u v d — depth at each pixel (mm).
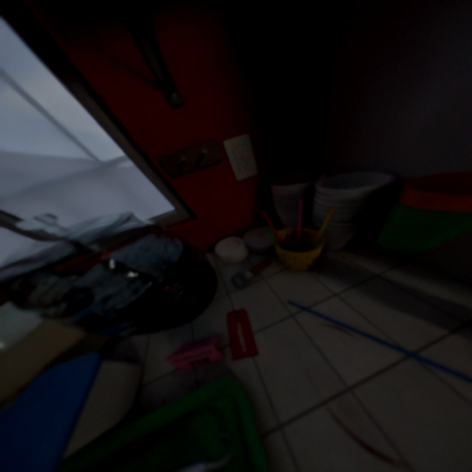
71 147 271
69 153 275
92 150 283
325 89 287
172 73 207
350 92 228
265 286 325
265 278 344
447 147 180
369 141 244
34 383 189
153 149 259
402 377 169
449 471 122
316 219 296
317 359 202
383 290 252
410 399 156
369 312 231
